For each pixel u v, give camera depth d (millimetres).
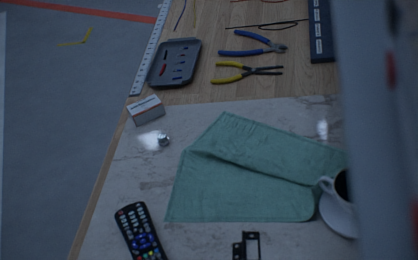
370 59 378
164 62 1354
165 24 1514
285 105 1136
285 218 905
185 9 1561
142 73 1340
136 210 957
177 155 1081
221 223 925
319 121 1077
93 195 1040
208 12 1520
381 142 314
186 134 1126
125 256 911
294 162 990
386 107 336
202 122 1146
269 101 1157
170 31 1478
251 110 1145
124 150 1125
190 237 915
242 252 863
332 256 833
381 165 300
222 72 1277
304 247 855
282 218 906
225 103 1181
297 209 915
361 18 421
